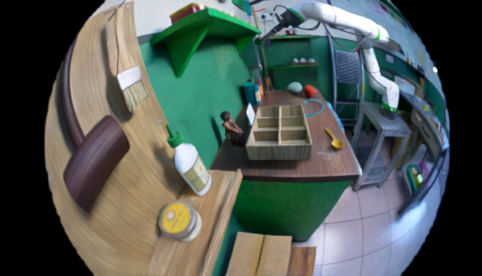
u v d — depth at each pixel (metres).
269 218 0.514
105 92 0.101
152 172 0.192
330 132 0.392
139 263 0.107
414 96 0.469
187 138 0.303
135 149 0.162
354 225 0.708
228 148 0.442
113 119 0.089
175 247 0.162
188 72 0.290
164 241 0.170
